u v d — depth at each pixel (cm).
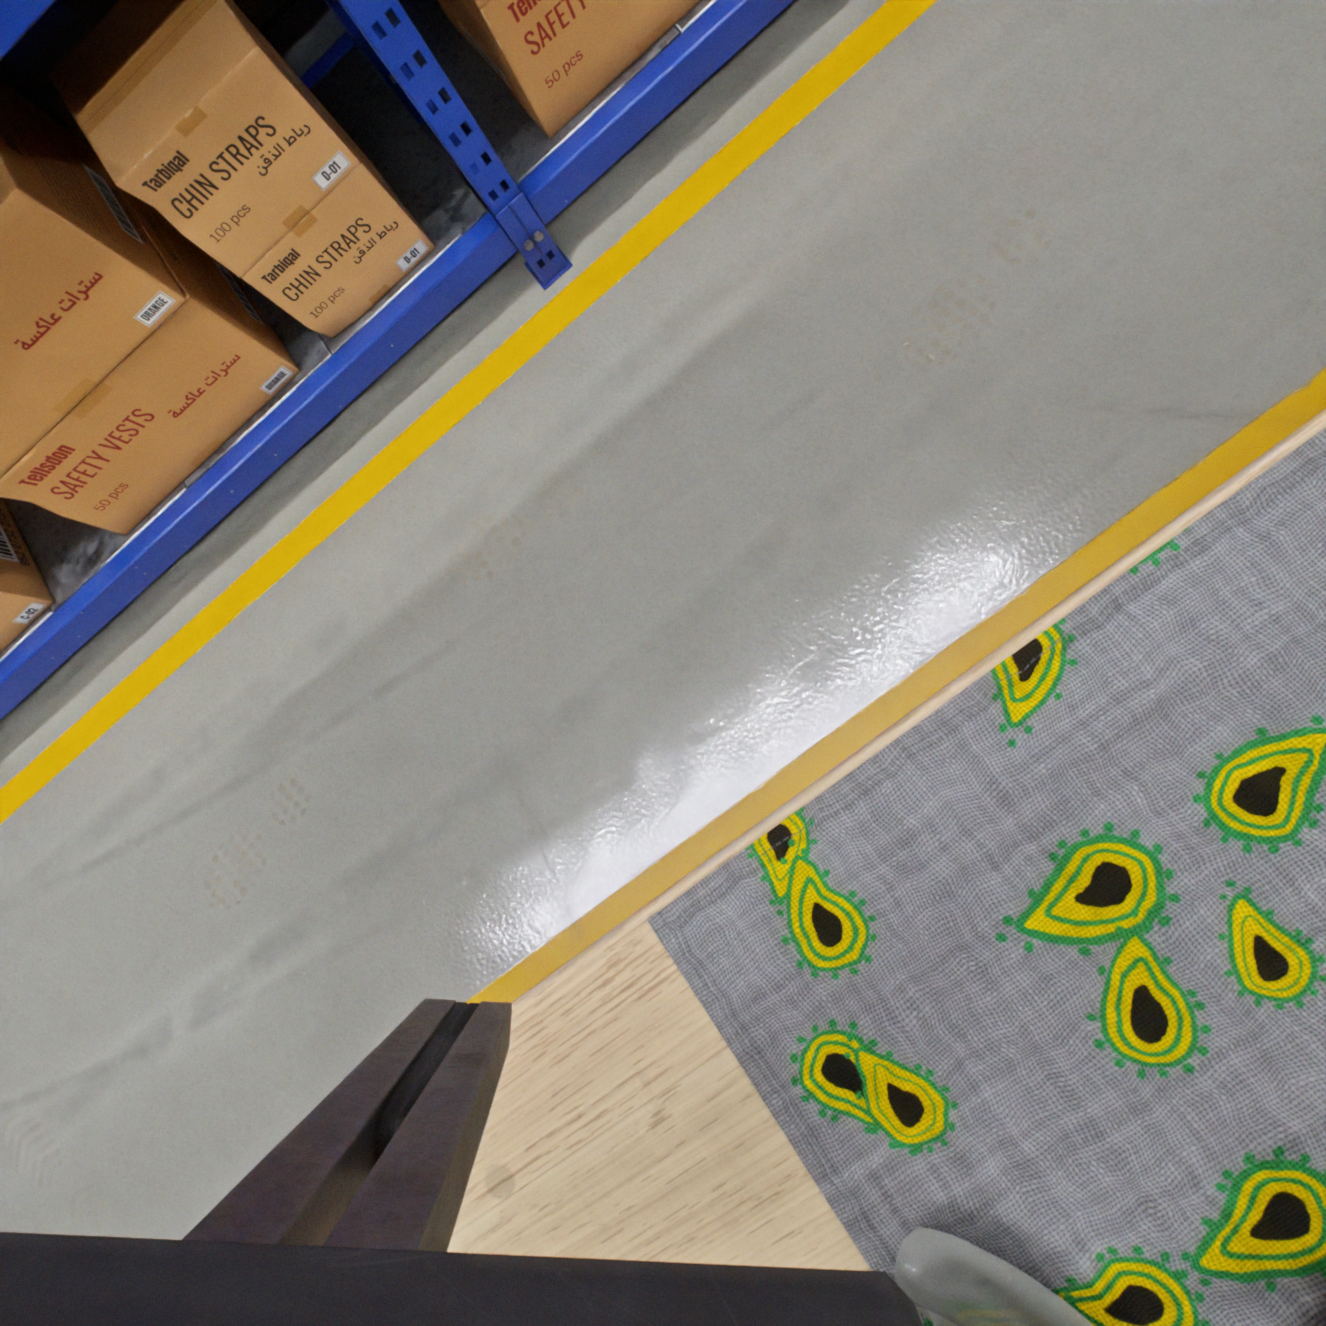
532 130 111.8
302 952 124.5
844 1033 22.4
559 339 124.3
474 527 124.6
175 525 121.4
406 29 84.2
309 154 93.1
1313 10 101.2
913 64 114.2
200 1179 124.9
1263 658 20.7
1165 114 104.5
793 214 116.5
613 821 113.7
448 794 120.9
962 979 21.8
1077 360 104.1
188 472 120.3
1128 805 21.2
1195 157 103.0
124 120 84.8
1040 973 21.3
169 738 135.6
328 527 131.6
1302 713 20.4
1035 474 103.9
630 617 116.3
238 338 107.3
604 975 24.4
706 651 112.8
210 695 134.3
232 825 130.4
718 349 117.2
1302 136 100.0
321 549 131.6
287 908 126.0
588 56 104.0
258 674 132.2
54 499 110.7
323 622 130.0
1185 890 20.6
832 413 111.8
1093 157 106.3
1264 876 20.2
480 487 125.1
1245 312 99.5
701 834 110.1
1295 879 20.0
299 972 124.3
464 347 128.6
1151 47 105.9
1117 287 103.8
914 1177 21.5
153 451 113.8
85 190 93.5
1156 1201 20.0
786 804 23.7
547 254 126.0
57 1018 135.4
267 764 129.9
